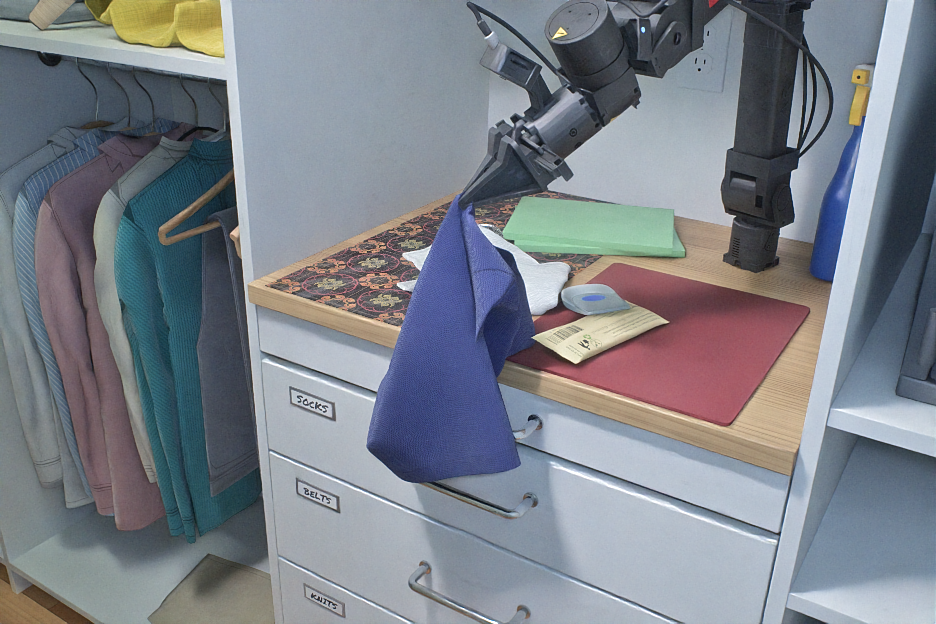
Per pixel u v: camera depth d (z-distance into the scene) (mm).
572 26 812
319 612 1285
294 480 1210
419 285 898
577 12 820
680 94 1314
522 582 1043
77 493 1778
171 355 1445
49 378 1603
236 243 1239
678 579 920
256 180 1081
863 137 683
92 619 1707
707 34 1255
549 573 1015
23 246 1496
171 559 1855
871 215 703
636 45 853
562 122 851
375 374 1057
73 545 1886
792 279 1156
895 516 969
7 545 1819
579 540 974
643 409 860
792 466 797
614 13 887
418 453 937
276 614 1350
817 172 1247
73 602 1734
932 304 749
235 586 1767
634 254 1216
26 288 1524
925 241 1166
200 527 1610
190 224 1426
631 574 951
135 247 1349
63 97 1690
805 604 853
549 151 836
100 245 1369
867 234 710
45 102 1661
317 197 1183
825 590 862
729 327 1012
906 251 1066
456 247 880
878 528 950
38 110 1653
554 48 822
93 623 1799
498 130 878
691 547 898
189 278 1442
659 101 1335
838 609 839
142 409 1476
